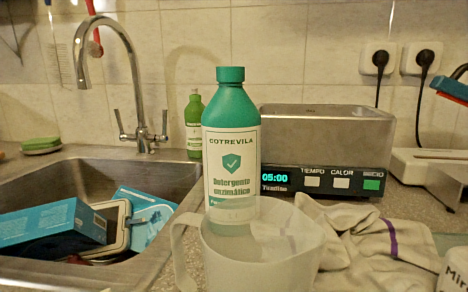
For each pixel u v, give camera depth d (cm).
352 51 64.1
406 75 63.8
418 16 59.8
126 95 76.9
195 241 35.7
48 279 28.8
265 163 45.5
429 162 49.6
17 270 30.4
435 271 28.0
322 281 28.4
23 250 40.1
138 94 67.6
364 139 42.0
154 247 34.2
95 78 76.8
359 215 34.8
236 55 68.7
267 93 70.3
